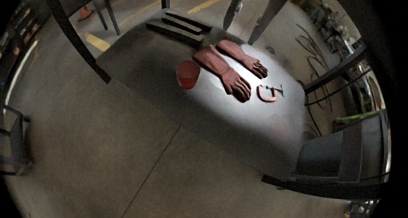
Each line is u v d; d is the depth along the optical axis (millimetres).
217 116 498
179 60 560
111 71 492
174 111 478
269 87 575
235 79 556
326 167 387
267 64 657
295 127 546
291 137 521
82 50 367
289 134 525
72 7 278
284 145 500
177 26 628
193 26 609
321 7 2402
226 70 565
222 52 620
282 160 473
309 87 606
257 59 632
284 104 580
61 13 146
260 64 613
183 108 487
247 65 598
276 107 562
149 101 476
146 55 546
